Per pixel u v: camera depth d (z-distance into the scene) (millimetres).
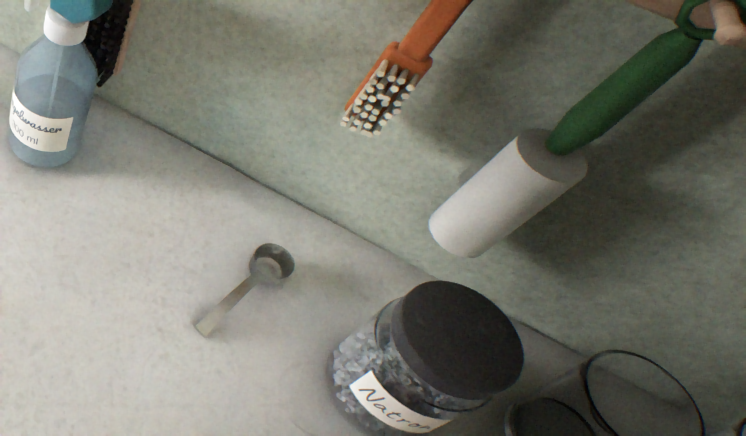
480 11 464
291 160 640
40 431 523
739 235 467
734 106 420
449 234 535
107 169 668
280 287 612
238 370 565
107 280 600
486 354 469
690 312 523
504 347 473
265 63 585
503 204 488
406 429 513
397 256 647
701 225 477
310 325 594
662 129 450
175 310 590
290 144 628
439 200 580
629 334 565
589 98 431
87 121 700
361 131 520
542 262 565
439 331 475
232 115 643
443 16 446
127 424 532
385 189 603
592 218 517
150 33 632
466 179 553
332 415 551
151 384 551
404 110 543
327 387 564
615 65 441
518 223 499
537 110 486
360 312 605
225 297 577
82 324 575
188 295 599
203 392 552
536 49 460
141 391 547
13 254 606
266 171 666
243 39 581
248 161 671
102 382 549
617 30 427
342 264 632
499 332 479
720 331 520
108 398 542
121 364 559
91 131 693
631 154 471
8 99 707
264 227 647
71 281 597
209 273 614
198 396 549
